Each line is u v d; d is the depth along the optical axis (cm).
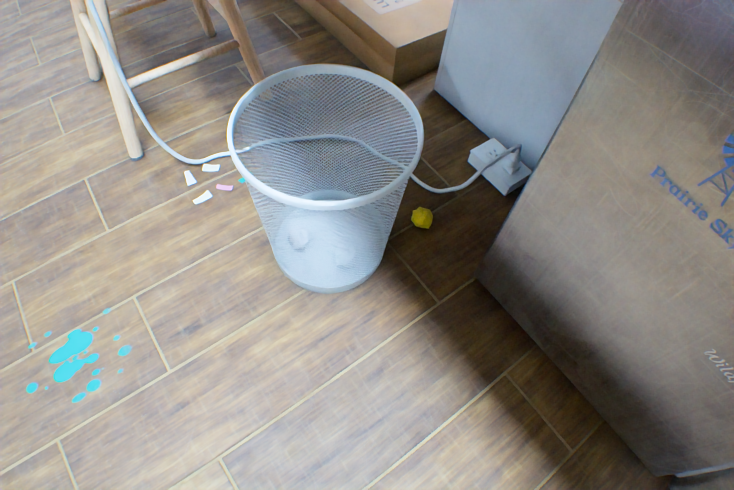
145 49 106.8
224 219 81.1
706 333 41.3
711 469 49.5
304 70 61.8
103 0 65.9
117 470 57.6
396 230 82.4
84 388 63.1
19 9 115.9
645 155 38.6
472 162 91.9
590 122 41.9
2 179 82.7
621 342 52.3
